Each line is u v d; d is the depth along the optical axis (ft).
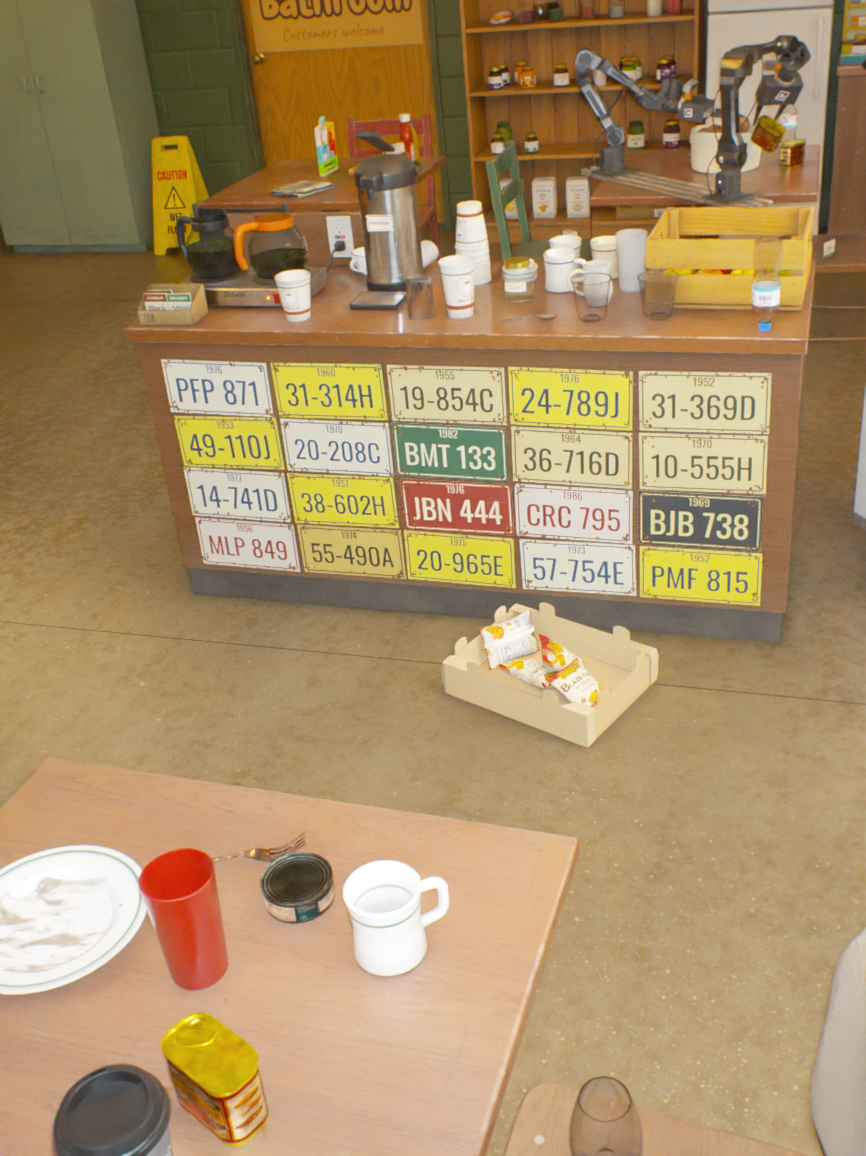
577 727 9.261
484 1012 4.190
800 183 13.732
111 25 21.735
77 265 22.987
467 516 10.520
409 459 10.403
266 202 15.192
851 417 14.092
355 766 9.336
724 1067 6.770
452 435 10.172
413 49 21.689
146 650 11.029
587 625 10.735
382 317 10.118
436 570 10.889
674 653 10.279
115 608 11.730
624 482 9.939
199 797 5.315
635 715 9.589
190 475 11.137
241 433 10.755
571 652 10.026
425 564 10.890
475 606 10.973
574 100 21.053
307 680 10.396
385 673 10.387
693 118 14.044
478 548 10.649
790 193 13.406
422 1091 3.940
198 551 11.561
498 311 9.996
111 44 21.776
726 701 9.645
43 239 23.688
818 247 14.908
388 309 10.249
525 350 9.625
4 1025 4.319
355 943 4.383
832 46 19.584
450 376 9.910
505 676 10.190
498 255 21.149
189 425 10.869
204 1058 3.801
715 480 9.705
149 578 12.189
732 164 12.934
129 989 4.413
